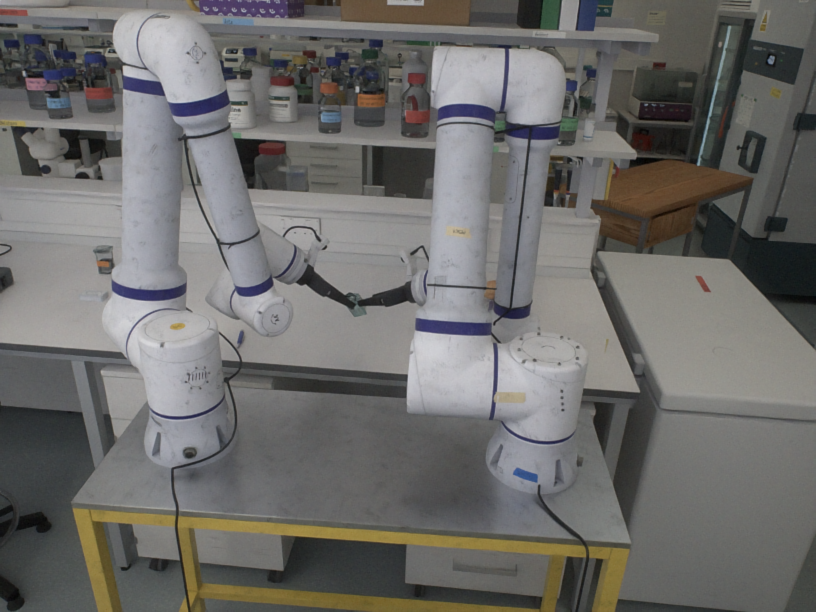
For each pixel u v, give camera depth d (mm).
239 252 1384
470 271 1287
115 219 2465
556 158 5900
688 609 2184
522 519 1270
